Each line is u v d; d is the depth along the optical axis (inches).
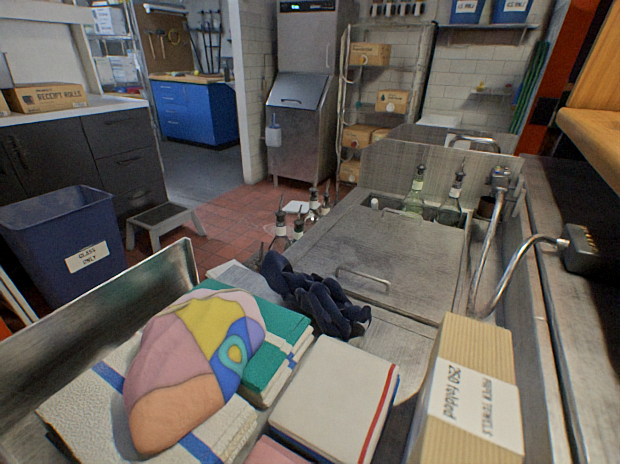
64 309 17.10
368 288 26.74
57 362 17.53
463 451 10.11
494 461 9.91
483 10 92.73
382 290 26.56
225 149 172.88
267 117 111.99
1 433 15.95
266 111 111.07
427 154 41.74
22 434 16.63
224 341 15.86
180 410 13.64
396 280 27.78
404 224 37.62
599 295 19.44
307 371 18.48
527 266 23.03
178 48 176.65
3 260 64.06
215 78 159.20
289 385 17.74
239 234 93.23
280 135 112.02
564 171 40.73
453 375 12.48
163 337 15.36
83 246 54.94
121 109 76.17
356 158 126.32
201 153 165.20
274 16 112.32
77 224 52.90
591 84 41.31
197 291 18.87
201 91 153.46
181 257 23.82
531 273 22.25
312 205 40.54
